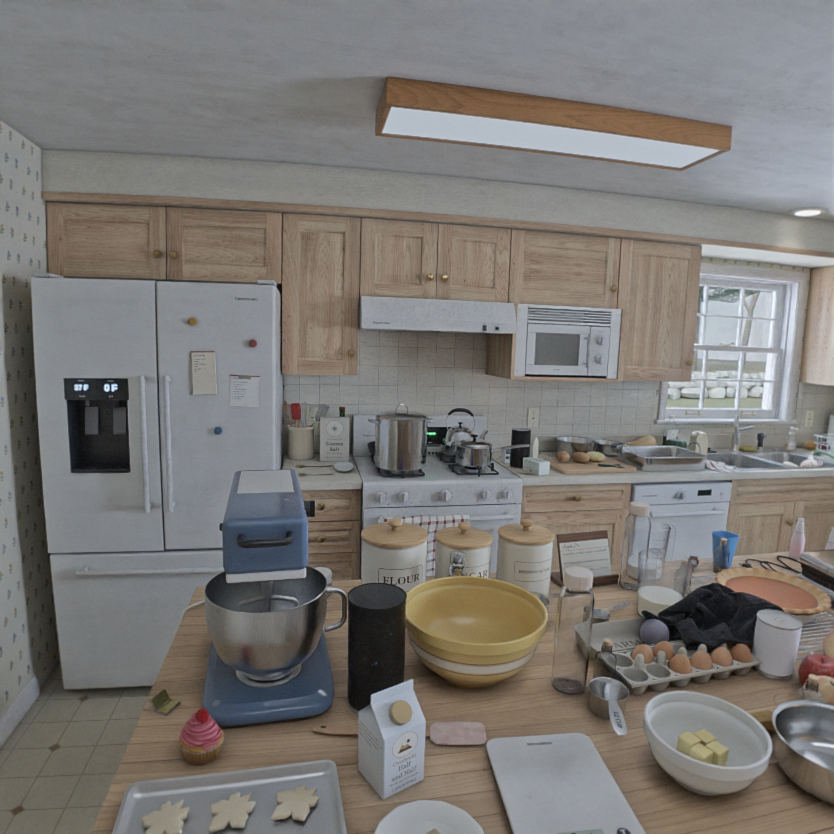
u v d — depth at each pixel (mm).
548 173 2543
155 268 2479
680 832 688
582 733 885
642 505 1401
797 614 1175
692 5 1205
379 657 899
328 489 2470
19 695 2111
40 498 2354
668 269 2964
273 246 2564
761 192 2641
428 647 963
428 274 2696
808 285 3534
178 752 811
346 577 2575
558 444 3189
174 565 2246
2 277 2027
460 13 1296
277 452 2435
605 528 2806
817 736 839
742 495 2945
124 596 2225
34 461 2303
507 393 3228
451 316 2642
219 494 2241
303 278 2616
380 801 738
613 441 3338
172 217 2462
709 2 1188
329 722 898
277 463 2435
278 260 2578
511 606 1146
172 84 1700
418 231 2682
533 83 1650
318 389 3018
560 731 889
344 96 1787
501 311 2704
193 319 2114
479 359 3166
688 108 1759
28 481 2248
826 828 684
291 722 894
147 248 2468
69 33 1380
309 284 2621
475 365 3167
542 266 2827
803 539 1650
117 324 2076
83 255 2417
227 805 704
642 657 1017
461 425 3002
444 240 2712
